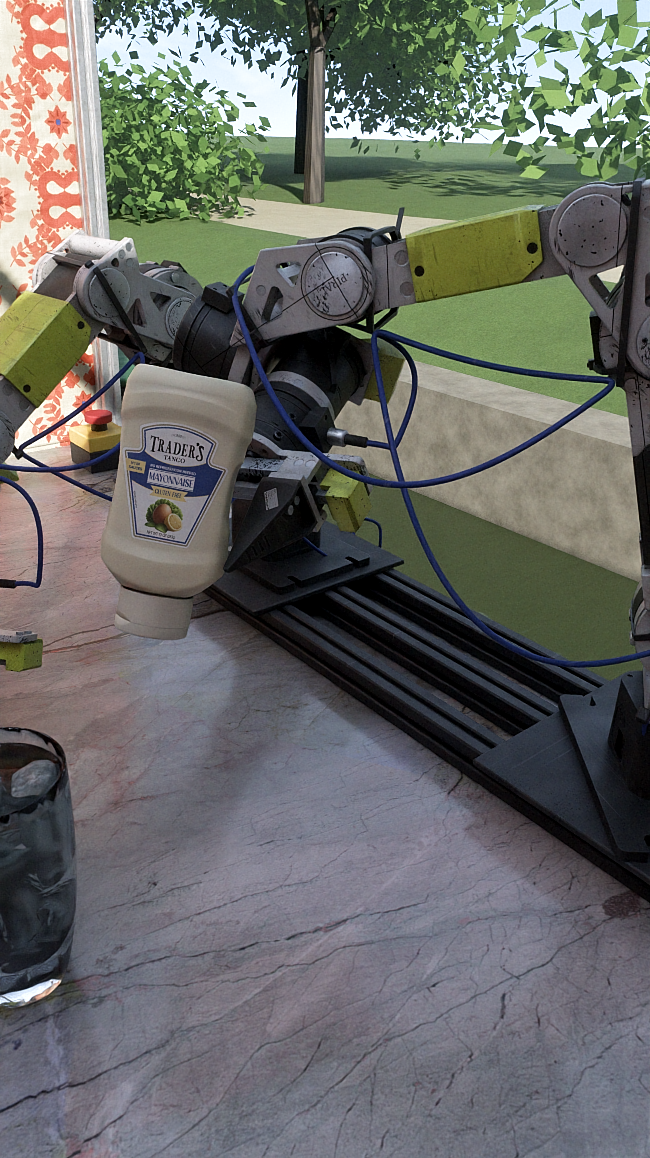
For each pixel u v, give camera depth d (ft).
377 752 2.345
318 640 2.668
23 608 2.979
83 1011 1.617
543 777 2.092
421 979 1.708
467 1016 1.639
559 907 1.886
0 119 3.794
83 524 3.643
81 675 2.623
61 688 2.558
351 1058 1.554
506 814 2.144
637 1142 1.441
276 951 1.754
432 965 1.739
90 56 3.846
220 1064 1.535
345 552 3.138
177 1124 1.438
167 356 2.456
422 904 1.878
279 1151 1.406
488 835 2.076
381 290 1.729
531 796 2.028
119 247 2.199
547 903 1.894
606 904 1.898
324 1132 1.436
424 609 2.931
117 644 2.792
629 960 1.768
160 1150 1.400
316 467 1.666
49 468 2.013
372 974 1.714
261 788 2.196
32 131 3.895
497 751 2.176
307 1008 1.641
